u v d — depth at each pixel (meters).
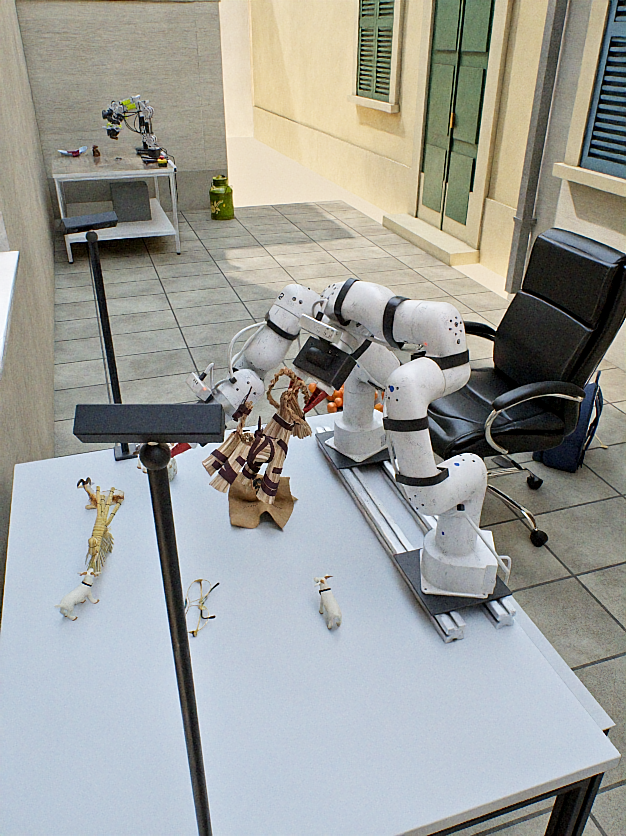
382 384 1.581
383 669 1.233
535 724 1.137
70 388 3.833
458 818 1.014
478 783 1.047
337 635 1.301
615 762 1.093
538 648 1.280
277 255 6.096
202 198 7.574
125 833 0.980
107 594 1.393
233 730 1.124
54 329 4.580
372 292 1.229
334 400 3.632
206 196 7.577
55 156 6.223
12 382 2.262
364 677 1.217
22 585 1.414
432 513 1.189
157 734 1.117
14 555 1.494
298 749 1.095
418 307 1.192
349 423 1.743
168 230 5.969
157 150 5.973
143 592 1.398
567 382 2.376
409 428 1.139
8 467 1.922
